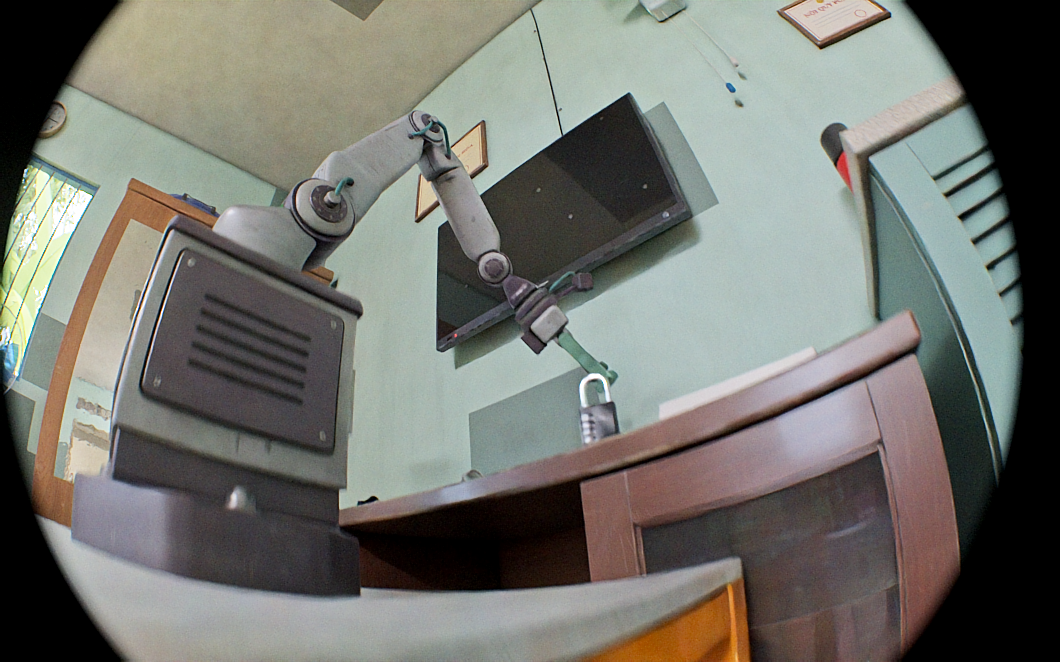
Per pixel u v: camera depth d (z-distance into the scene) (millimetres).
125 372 179
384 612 154
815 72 775
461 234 671
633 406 888
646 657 146
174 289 217
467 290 1243
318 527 230
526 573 890
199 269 236
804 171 759
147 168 1938
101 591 51
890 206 303
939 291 251
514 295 666
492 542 961
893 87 616
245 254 267
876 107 648
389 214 2010
